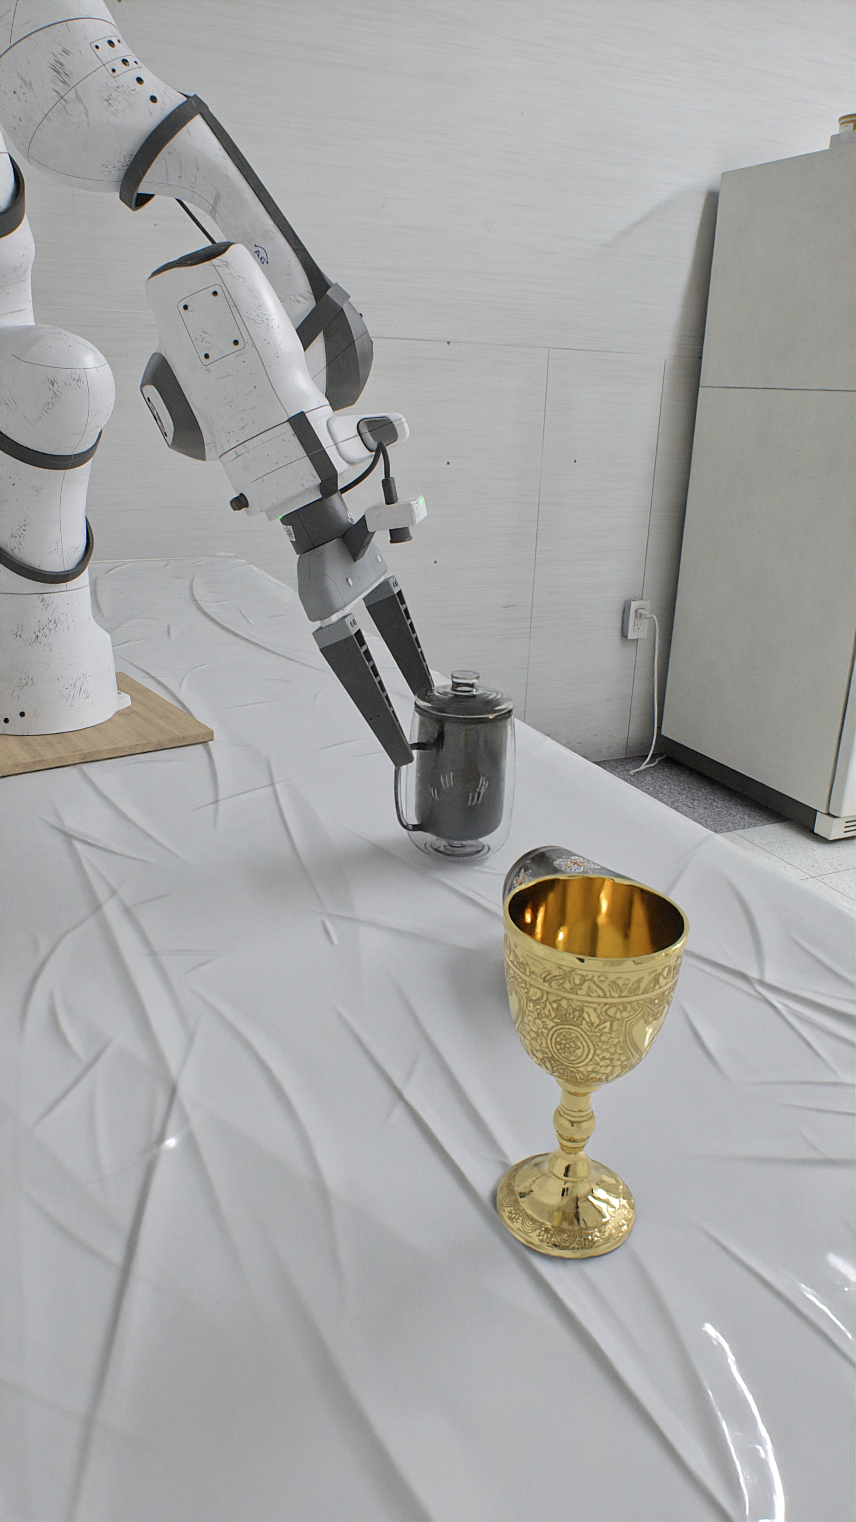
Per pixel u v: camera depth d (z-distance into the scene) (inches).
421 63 95.86
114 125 28.84
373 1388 15.30
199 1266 17.38
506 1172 19.51
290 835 34.33
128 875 31.16
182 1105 21.22
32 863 31.68
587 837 34.94
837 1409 15.20
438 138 98.76
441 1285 17.20
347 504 106.76
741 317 110.45
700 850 33.27
